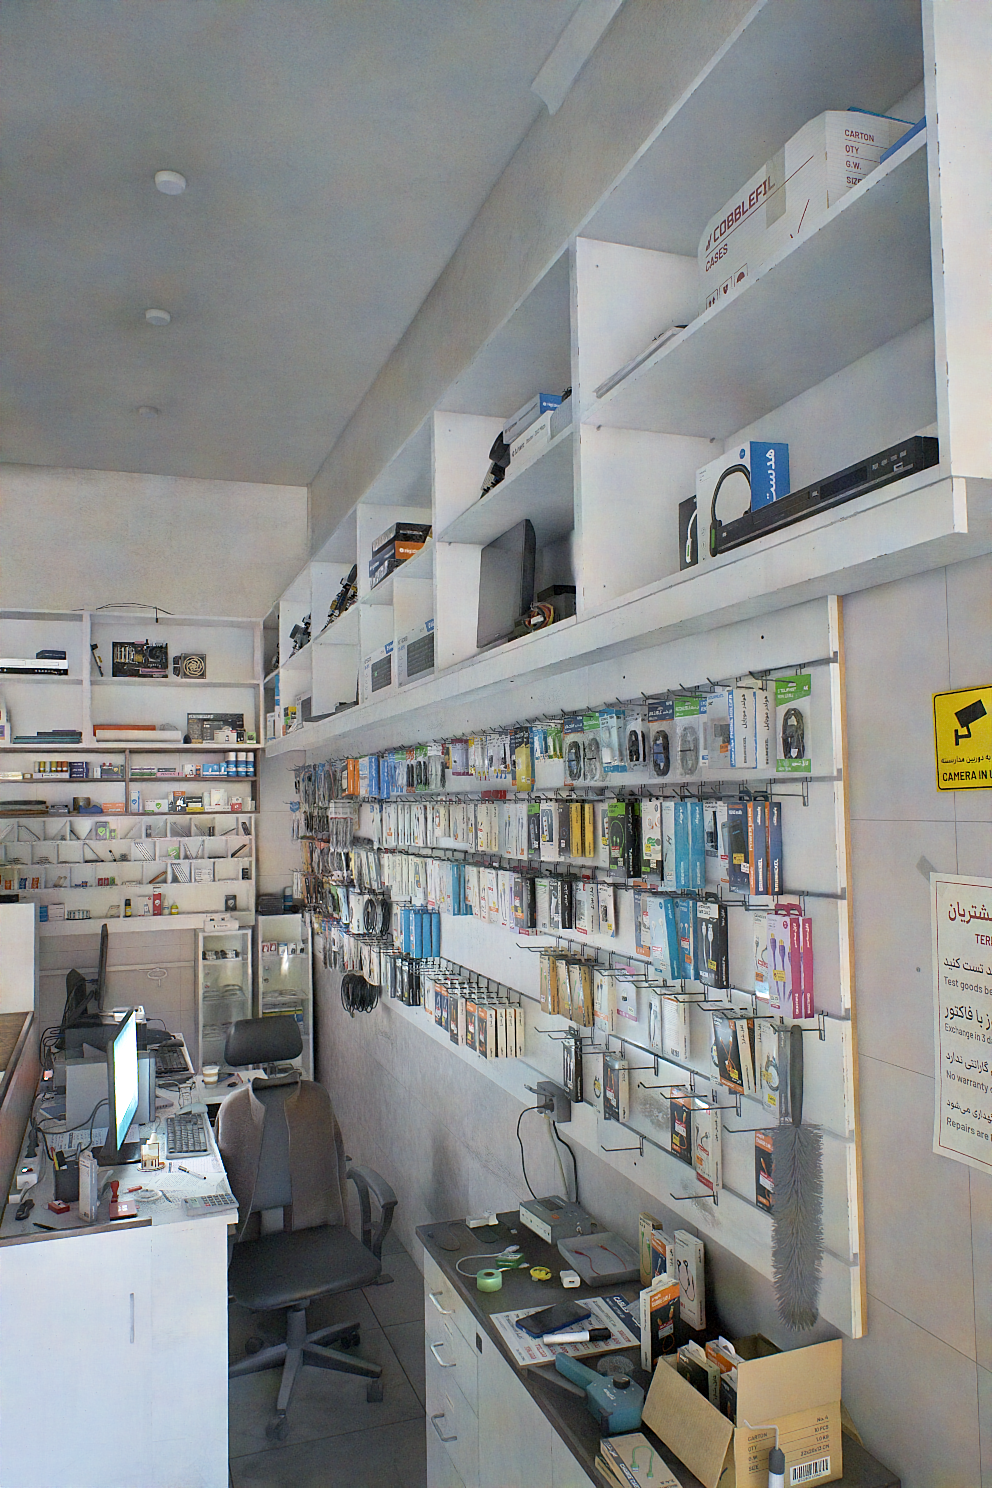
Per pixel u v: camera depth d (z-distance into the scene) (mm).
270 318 4435
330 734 4407
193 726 6417
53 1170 3135
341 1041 5819
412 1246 4444
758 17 1503
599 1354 2068
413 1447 3151
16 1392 2721
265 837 6595
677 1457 1745
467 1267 2470
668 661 2345
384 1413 3328
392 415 4792
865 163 1442
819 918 1844
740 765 1920
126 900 6177
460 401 2927
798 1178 1780
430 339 4221
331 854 5370
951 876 1593
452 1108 3926
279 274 4068
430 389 4220
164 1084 4356
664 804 2204
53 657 6002
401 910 4094
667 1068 2347
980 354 1171
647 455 2109
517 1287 2365
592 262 2090
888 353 1711
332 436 5873
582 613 2050
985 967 1527
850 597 1814
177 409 5434
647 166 1853
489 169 3415
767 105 1695
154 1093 3860
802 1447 1661
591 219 2019
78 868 6220
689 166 1855
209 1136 3710
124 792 6332
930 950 1636
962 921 1571
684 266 2161
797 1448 1658
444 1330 2550
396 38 2823
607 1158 2630
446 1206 3994
